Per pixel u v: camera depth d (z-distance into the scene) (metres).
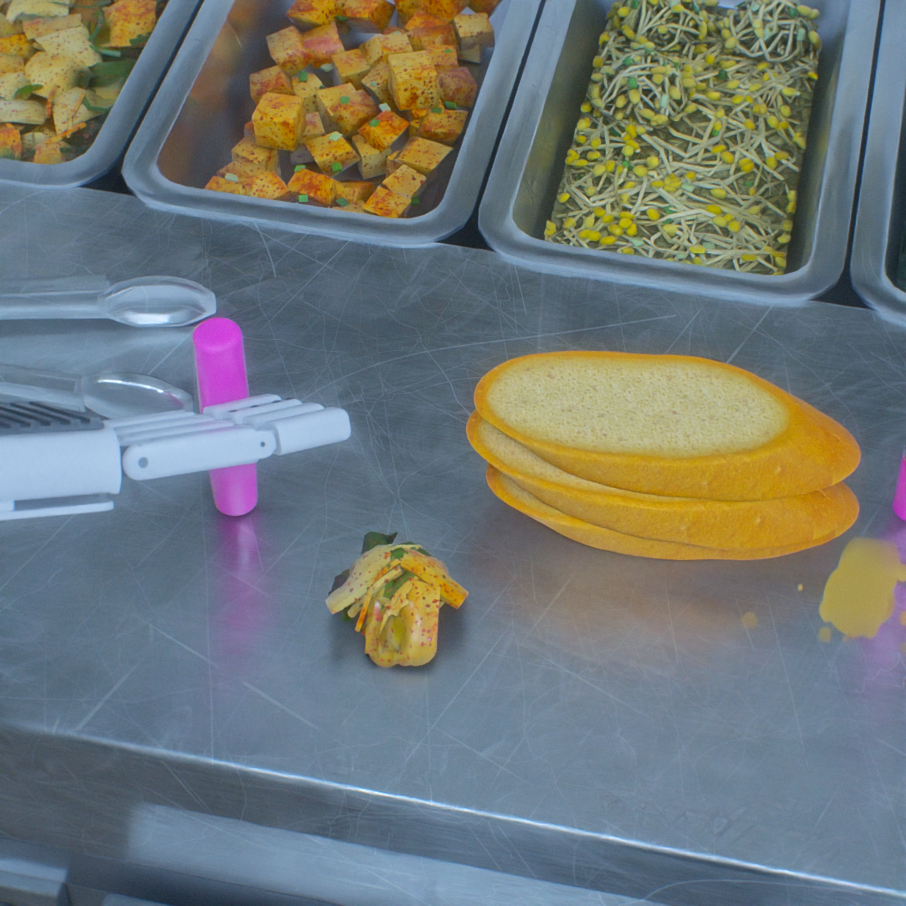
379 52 1.150
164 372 0.936
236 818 0.819
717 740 0.804
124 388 0.893
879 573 0.861
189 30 1.105
